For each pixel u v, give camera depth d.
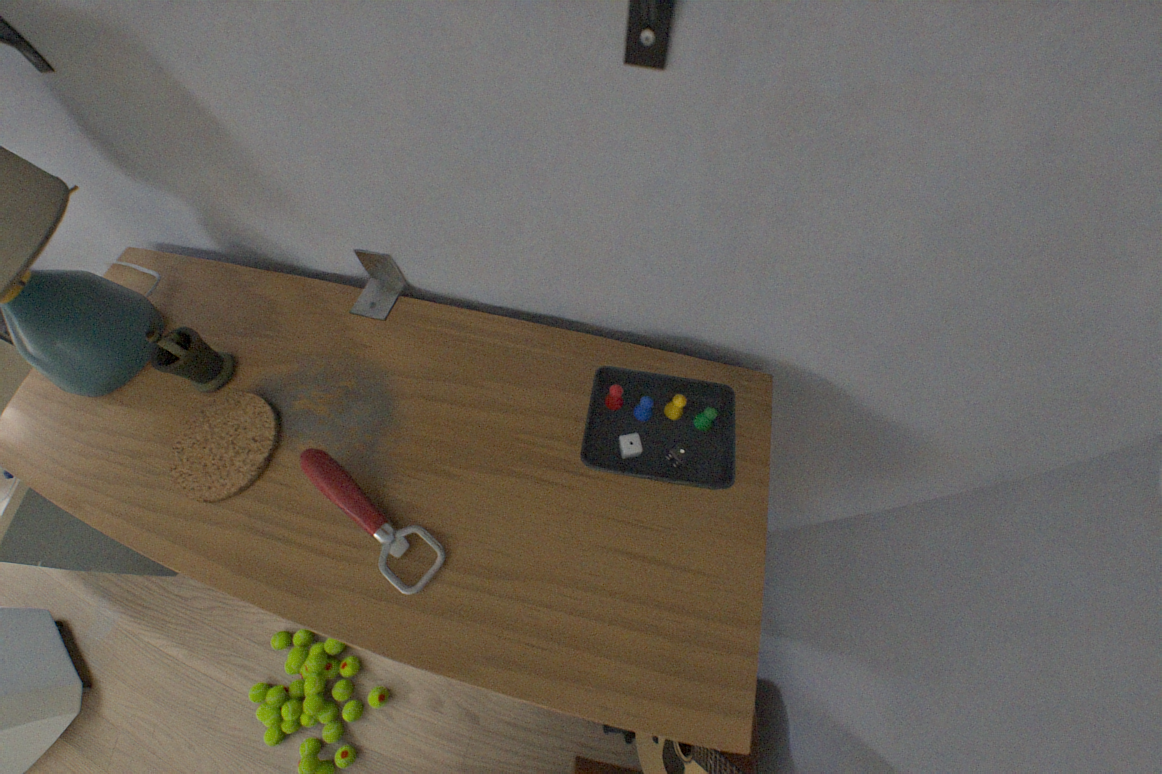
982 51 0.120
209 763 1.043
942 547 0.520
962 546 0.487
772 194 0.203
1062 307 0.207
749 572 0.262
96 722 1.037
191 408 0.304
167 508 0.266
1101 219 0.154
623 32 0.152
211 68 0.195
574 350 0.339
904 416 0.370
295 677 1.191
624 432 0.304
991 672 0.390
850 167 0.178
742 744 0.217
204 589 1.292
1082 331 0.216
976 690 0.401
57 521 0.847
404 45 0.173
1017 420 0.324
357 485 0.266
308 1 0.158
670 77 0.164
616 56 0.161
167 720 1.084
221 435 0.287
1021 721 0.332
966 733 0.392
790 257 0.238
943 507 0.536
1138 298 0.179
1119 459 0.311
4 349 0.708
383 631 0.239
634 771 1.107
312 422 0.302
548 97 0.185
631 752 1.141
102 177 0.306
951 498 0.526
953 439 0.385
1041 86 0.121
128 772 0.982
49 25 0.167
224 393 0.311
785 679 0.824
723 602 0.253
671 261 0.266
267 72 0.195
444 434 0.301
